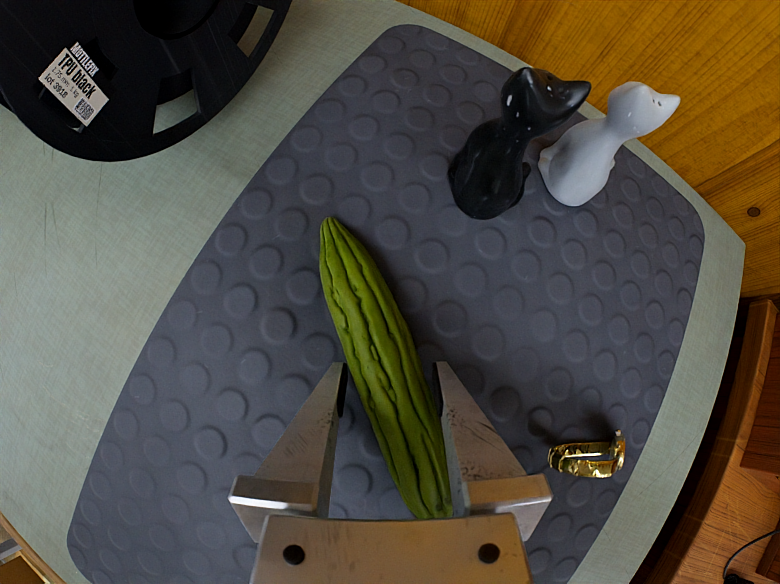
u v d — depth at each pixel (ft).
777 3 0.297
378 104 0.793
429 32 0.856
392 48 0.832
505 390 0.701
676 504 0.948
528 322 0.731
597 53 0.733
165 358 0.648
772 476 0.632
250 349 0.670
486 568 0.253
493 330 0.721
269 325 0.682
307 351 0.680
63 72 0.299
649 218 0.815
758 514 0.737
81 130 0.391
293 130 0.761
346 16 0.859
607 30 0.654
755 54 0.426
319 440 0.440
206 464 0.618
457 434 0.452
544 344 0.726
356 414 0.667
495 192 0.646
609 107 0.535
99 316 0.655
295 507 0.330
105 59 0.362
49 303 0.642
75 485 0.572
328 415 0.489
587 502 0.670
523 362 0.715
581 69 0.809
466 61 0.846
